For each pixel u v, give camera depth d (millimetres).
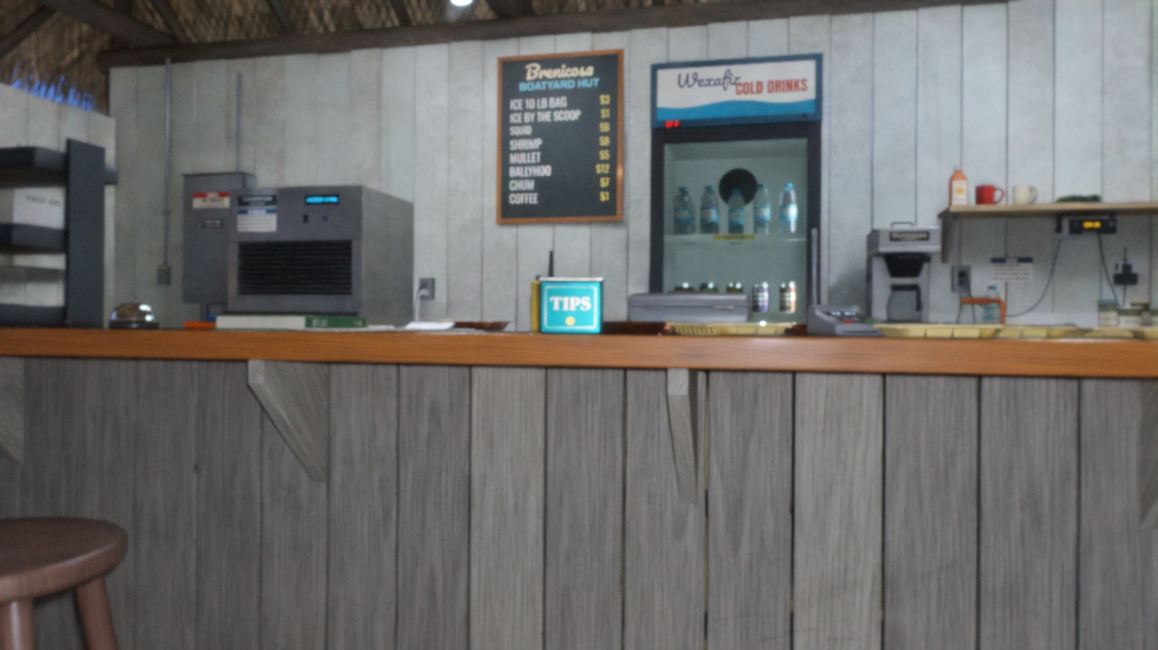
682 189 3291
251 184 4389
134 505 1609
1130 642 1216
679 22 4041
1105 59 3513
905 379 1287
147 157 4592
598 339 1154
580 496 1404
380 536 1489
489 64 4139
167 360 1591
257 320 1689
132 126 4616
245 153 4453
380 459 1490
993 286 3336
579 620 1404
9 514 1673
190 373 1579
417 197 4225
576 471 1406
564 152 4028
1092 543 1228
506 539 1434
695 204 3784
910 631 1284
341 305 3627
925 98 3674
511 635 1432
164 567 1591
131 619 1607
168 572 1589
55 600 1647
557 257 4056
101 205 1873
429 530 1467
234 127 4470
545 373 1426
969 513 1265
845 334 1281
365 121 4293
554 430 1415
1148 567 1211
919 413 1282
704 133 3162
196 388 1578
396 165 4251
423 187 4218
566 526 1409
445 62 4194
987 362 1040
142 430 1603
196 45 4659
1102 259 3323
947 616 1272
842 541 1307
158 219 4575
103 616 1078
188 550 1579
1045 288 3521
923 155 3675
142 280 4596
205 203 4370
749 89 3121
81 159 1817
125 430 1612
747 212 3730
